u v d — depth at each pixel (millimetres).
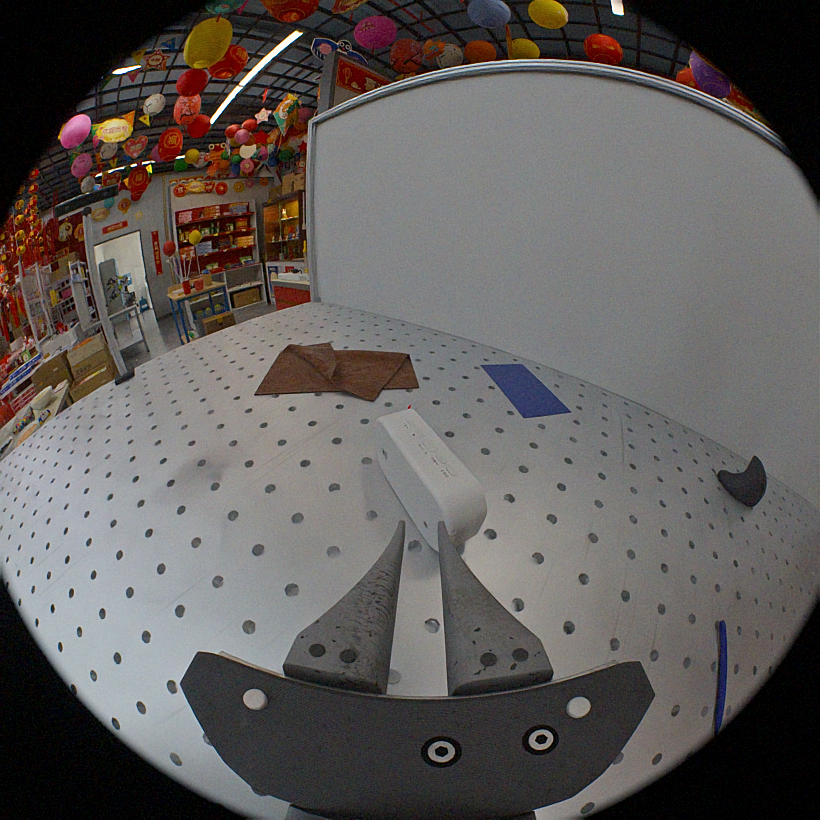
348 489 256
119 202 1989
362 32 476
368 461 300
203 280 2058
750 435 261
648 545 191
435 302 622
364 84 889
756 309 191
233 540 189
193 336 2231
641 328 372
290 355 498
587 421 374
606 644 121
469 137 370
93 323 1708
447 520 165
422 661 129
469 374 473
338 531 216
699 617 103
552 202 365
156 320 3877
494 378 466
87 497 159
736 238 170
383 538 215
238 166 3263
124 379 390
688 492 240
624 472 282
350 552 201
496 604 69
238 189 2968
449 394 414
